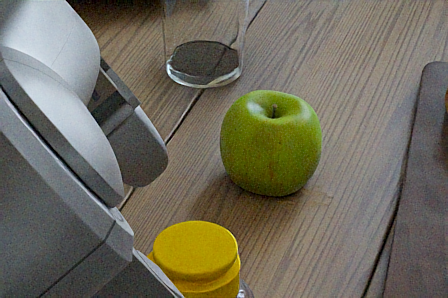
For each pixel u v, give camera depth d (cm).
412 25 106.1
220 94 96.0
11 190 21.6
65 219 22.0
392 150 90.2
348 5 108.8
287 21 106.1
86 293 23.6
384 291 74.7
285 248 80.6
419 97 93.2
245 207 84.2
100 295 31.6
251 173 83.0
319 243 81.1
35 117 22.7
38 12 30.5
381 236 81.9
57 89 23.9
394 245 78.3
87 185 23.8
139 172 41.8
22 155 21.6
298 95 96.2
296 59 100.8
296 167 82.8
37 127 22.7
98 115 40.8
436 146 87.6
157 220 82.7
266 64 100.0
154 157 41.9
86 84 31.0
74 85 30.2
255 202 84.7
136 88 96.5
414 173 84.8
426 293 74.5
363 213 83.9
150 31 104.1
